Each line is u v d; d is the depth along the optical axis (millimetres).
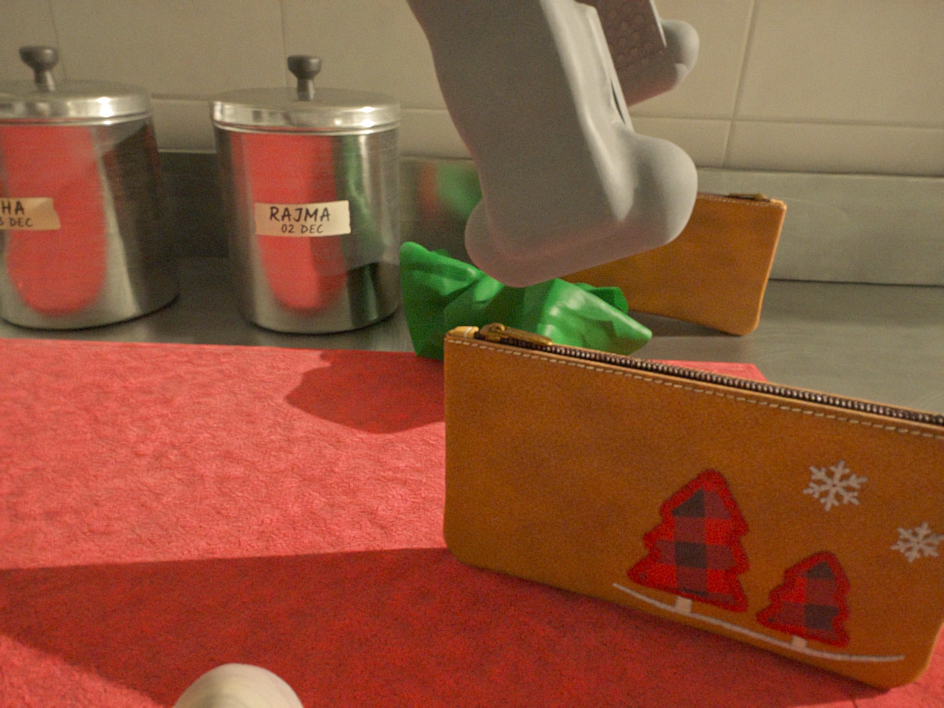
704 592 235
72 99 429
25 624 245
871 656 225
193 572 271
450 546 279
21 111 419
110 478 325
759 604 230
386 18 577
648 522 233
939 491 198
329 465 340
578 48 100
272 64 596
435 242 633
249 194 452
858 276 636
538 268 119
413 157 606
